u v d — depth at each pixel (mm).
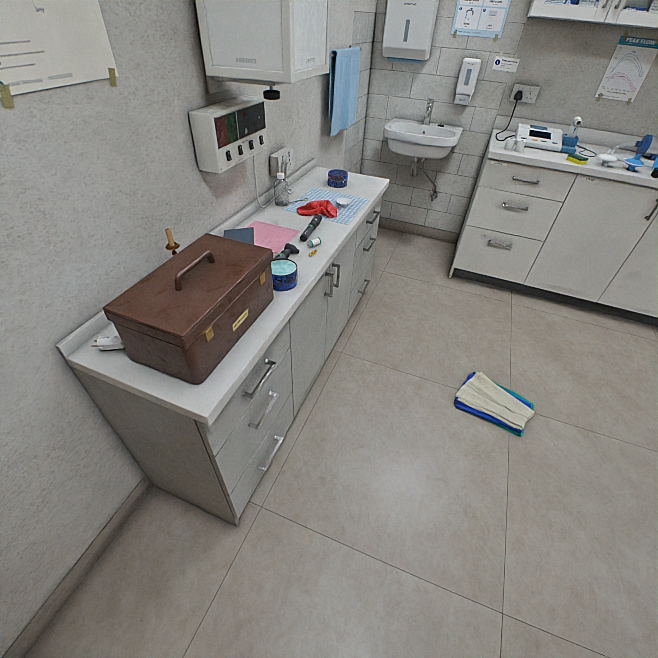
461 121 2380
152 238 1040
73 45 687
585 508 1378
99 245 883
